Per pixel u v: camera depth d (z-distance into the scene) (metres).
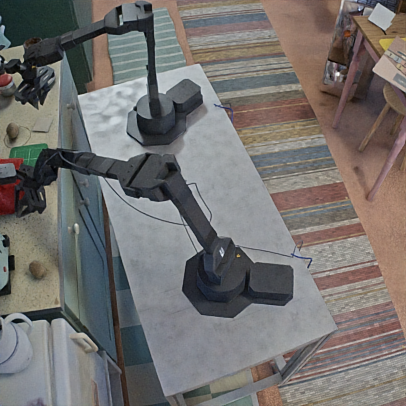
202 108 1.518
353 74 2.212
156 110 1.374
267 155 2.470
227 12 3.208
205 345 1.090
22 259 1.154
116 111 1.512
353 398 1.777
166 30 3.073
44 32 2.276
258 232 1.262
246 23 3.132
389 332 1.931
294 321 1.123
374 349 1.891
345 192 2.341
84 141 1.977
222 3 3.275
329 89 2.703
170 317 1.128
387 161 2.028
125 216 1.288
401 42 1.807
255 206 1.308
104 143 1.435
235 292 1.115
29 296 1.098
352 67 2.176
